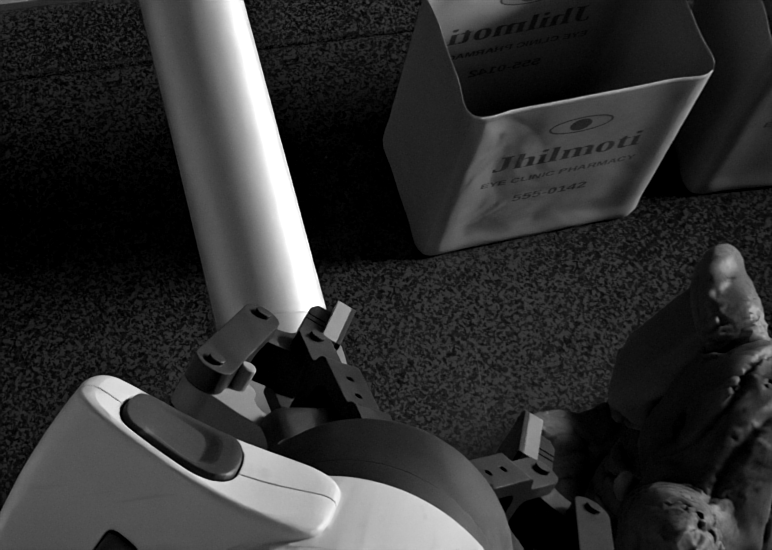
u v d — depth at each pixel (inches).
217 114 30.48
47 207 42.78
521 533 22.59
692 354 34.43
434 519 17.19
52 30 44.99
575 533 21.66
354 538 16.36
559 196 41.35
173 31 31.33
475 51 41.37
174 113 30.89
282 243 29.49
